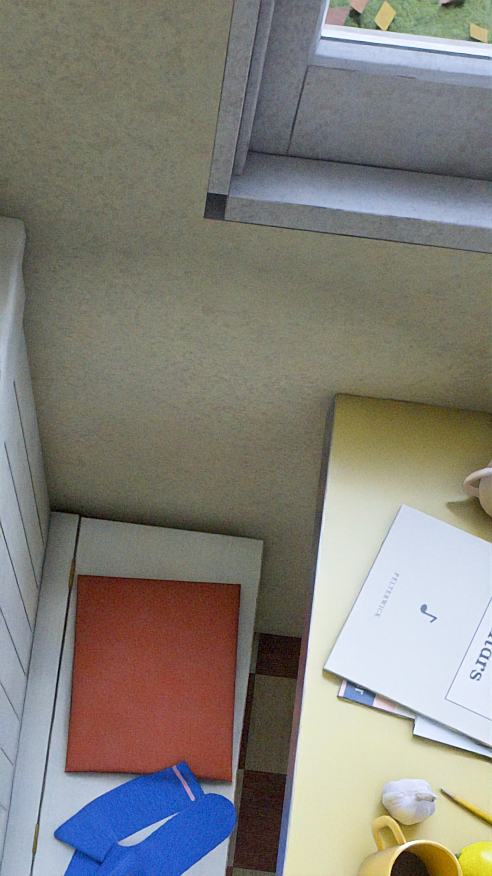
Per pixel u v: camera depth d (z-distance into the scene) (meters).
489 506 0.827
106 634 1.121
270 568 1.316
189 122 0.590
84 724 1.117
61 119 0.601
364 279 0.710
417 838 0.821
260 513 1.142
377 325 0.762
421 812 0.783
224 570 1.169
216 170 0.625
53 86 0.577
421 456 0.856
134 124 0.597
